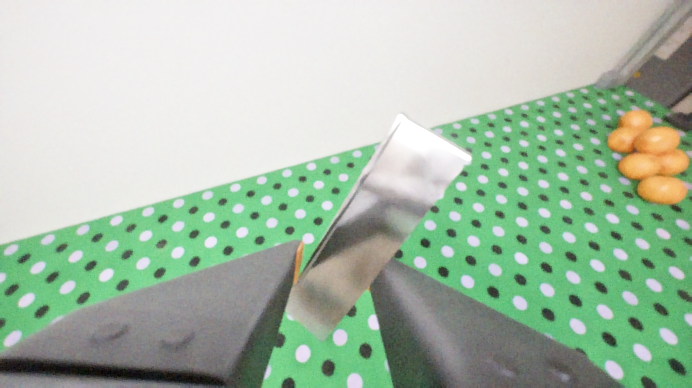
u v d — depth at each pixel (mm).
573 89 749
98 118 356
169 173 469
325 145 559
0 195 389
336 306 102
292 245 107
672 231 467
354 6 363
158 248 451
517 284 411
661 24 636
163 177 471
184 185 504
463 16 437
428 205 80
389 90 505
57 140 359
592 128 643
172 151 436
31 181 390
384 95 510
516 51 548
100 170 416
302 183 539
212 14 312
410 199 81
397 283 76
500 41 510
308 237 463
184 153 448
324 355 354
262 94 415
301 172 557
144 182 465
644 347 358
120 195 468
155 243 457
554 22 523
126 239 462
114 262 436
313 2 341
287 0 329
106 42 297
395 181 82
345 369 344
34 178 388
